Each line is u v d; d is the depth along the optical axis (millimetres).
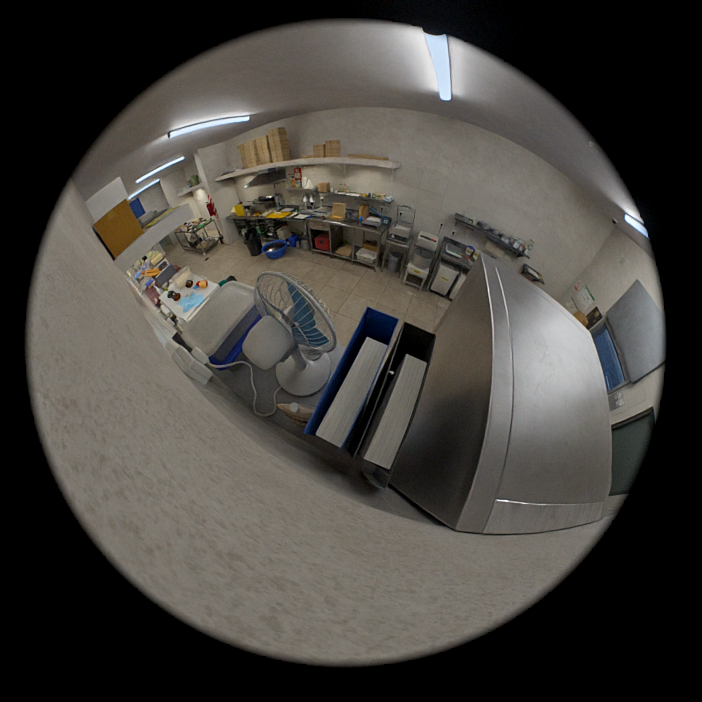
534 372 239
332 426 275
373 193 2485
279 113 1307
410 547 82
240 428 261
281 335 372
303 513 94
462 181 1743
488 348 287
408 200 2474
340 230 3475
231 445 143
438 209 2345
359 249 3664
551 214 1163
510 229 1853
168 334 611
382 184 2423
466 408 284
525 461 159
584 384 208
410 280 3372
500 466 164
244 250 4079
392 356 336
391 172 2172
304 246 3862
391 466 238
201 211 4649
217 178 2695
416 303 3040
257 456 163
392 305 2995
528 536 77
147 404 78
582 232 889
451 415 331
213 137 1455
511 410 207
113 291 173
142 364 119
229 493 69
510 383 231
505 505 129
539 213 1309
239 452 140
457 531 128
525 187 1185
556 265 1633
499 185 1442
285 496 108
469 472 181
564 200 836
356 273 3428
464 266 2380
